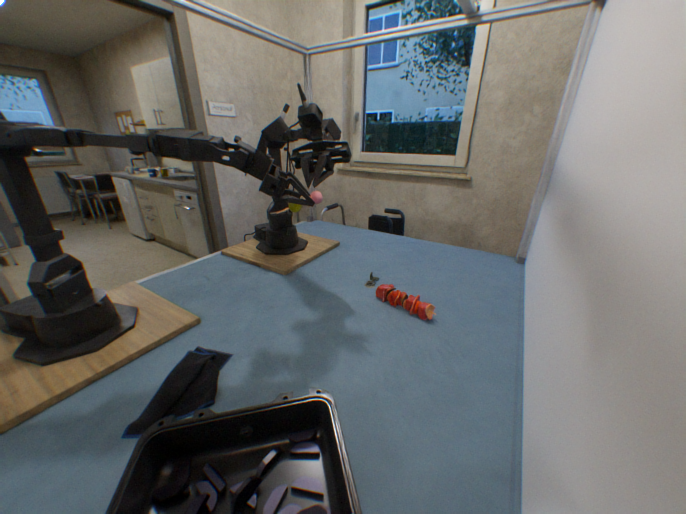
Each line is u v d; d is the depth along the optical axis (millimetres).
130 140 476
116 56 3717
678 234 179
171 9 1497
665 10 299
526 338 618
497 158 1652
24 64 4074
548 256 608
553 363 373
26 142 437
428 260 1074
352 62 2068
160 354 597
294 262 1005
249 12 1867
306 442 414
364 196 2261
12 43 3866
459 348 621
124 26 3245
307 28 2055
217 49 1752
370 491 368
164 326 658
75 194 4433
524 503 344
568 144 735
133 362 576
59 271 567
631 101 332
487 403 492
